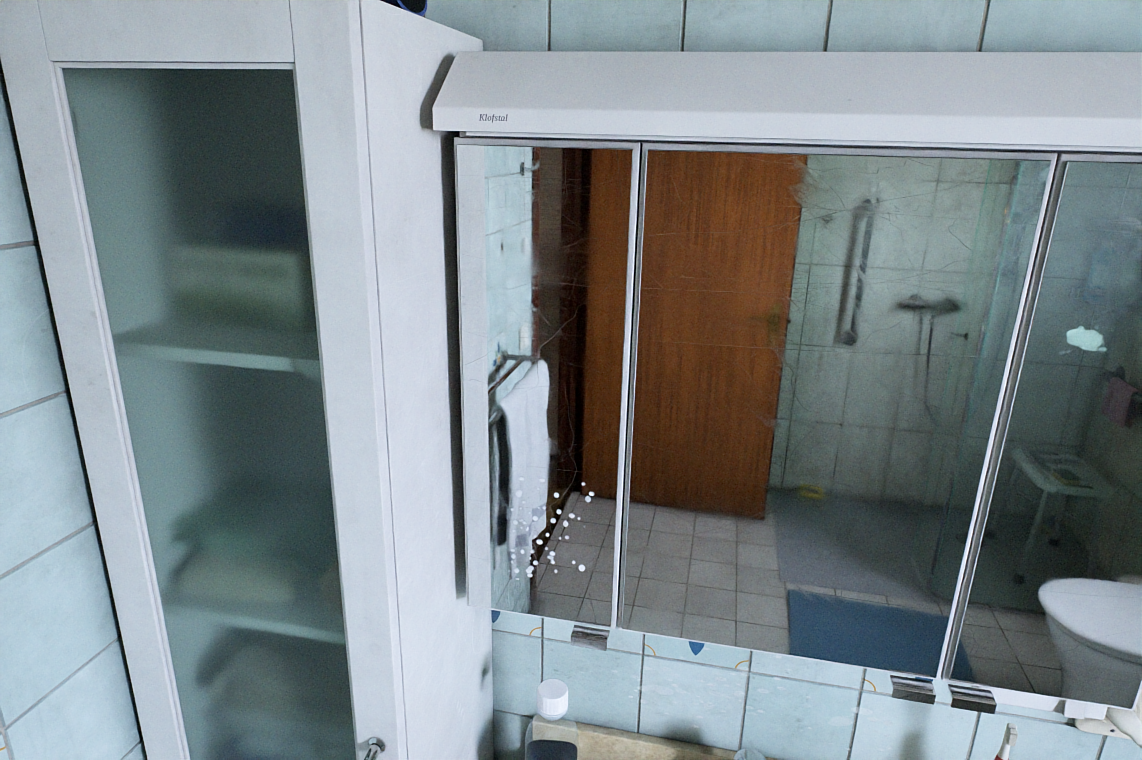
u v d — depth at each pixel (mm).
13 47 626
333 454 685
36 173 660
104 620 814
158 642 814
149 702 848
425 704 849
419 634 811
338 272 626
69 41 613
